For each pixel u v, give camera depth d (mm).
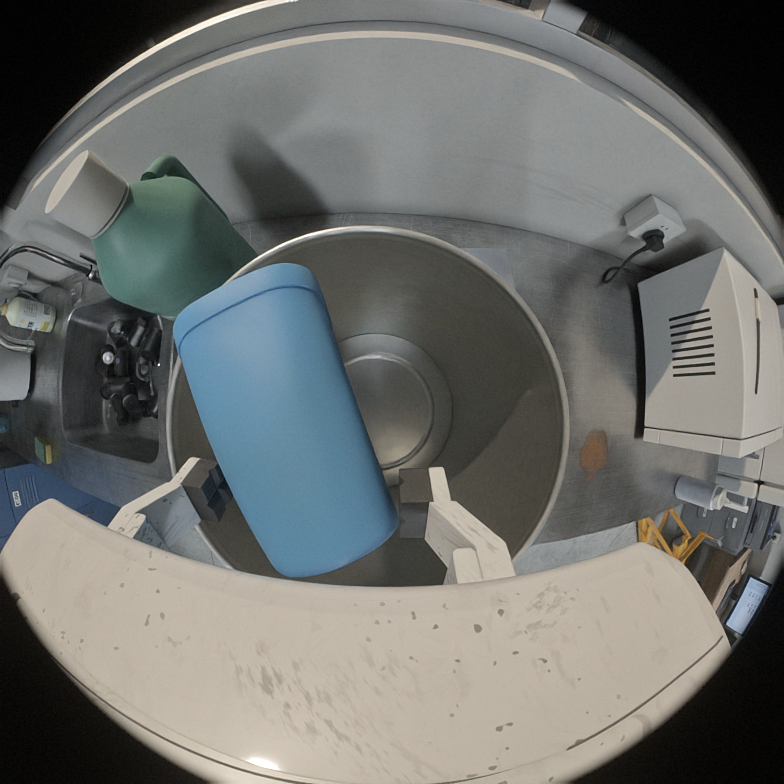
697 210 218
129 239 136
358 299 280
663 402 404
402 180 365
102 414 602
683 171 165
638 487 473
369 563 230
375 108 222
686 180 177
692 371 326
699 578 1229
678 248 346
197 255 193
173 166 181
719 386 261
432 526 77
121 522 55
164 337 447
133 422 612
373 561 233
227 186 338
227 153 264
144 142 181
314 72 160
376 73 168
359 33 119
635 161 203
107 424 609
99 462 439
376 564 228
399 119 240
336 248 171
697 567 1315
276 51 121
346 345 449
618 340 471
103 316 537
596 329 469
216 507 84
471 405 351
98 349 575
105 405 609
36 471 586
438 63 150
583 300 468
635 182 242
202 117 184
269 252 151
